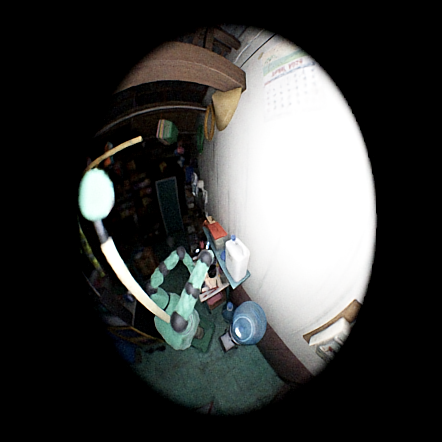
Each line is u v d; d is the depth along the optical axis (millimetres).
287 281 323
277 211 347
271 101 196
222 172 753
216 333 933
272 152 297
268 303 464
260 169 384
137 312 405
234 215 708
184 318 288
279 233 354
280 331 341
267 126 270
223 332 951
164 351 465
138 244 2195
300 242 256
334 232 121
